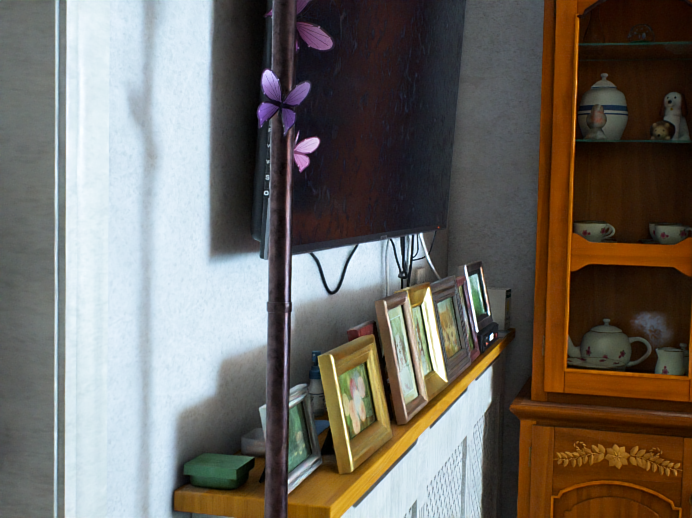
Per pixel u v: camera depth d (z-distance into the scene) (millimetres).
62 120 1088
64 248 1096
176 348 1386
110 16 1186
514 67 3116
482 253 3173
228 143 1527
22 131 1096
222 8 1487
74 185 1102
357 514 1527
